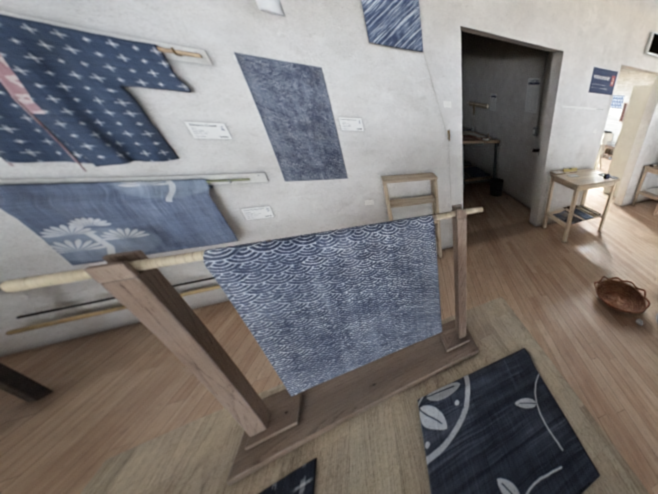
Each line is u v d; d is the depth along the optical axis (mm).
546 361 776
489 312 932
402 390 665
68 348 1497
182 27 1227
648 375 1536
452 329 819
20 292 1385
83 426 1207
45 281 327
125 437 1170
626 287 2174
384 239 500
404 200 2018
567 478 545
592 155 3138
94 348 1495
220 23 1267
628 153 4136
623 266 2559
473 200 3828
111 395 1302
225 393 482
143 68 1193
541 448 583
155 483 526
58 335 1514
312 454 556
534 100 3161
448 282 2129
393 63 1659
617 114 7548
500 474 541
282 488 512
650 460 1182
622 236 3158
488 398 665
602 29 2378
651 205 4284
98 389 1325
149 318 377
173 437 581
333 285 490
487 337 836
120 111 1213
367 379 674
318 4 1387
